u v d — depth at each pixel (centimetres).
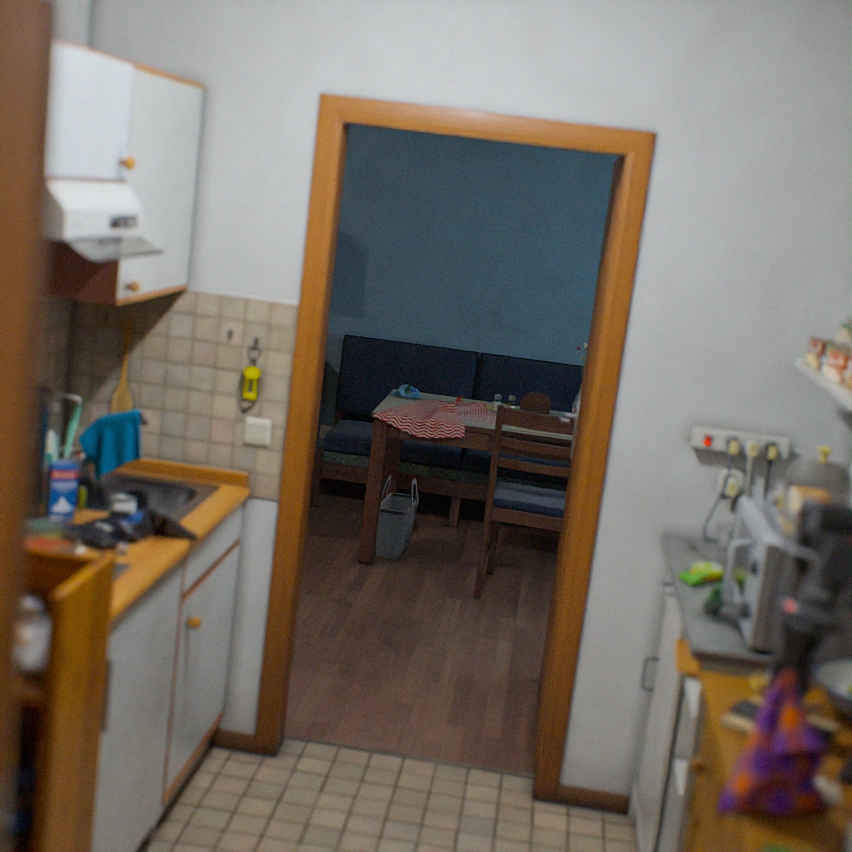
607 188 733.9
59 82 275.7
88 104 293.3
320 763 412.9
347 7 372.6
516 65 370.1
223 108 381.4
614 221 391.7
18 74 137.4
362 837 370.5
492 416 641.1
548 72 369.5
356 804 389.2
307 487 404.4
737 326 375.6
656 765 356.6
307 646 511.3
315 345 389.5
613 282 376.1
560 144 371.6
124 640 296.5
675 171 370.2
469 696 481.2
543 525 587.6
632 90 367.8
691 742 292.8
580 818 397.7
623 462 386.0
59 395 374.0
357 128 743.7
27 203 139.6
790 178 367.1
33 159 138.7
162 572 313.7
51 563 273.8
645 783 376.5
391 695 473.4
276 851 357.5
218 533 372.2
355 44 374.1
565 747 403.2
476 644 536.5
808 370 344.3
